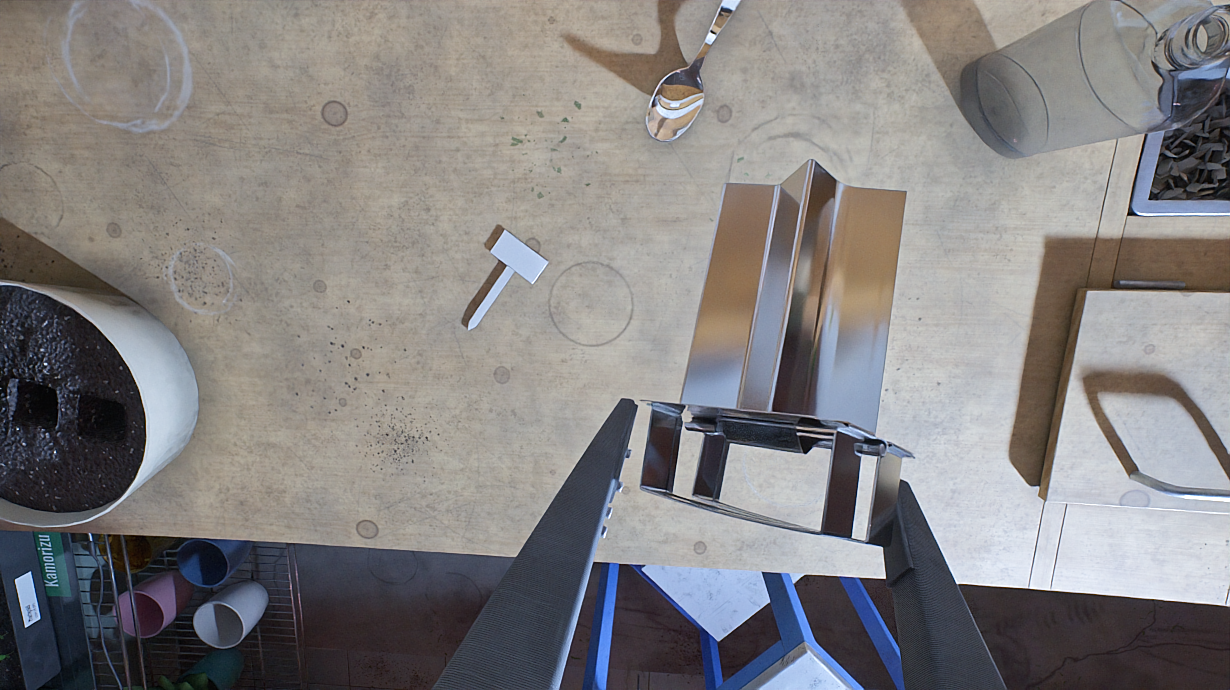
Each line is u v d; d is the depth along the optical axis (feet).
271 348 1.877
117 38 1.708
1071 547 1.811
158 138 1.761
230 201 1.784
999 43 1.535
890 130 1.599
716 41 1.585
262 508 2.005
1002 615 4.987
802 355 0.443
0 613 3.212
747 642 5.234
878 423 1.775
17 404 1.774
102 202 1.816
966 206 1.625
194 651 5.721
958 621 0.399
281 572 4.920
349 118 1.704
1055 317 1.670
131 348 1.685
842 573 1.889
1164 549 1.789
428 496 1.946
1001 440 1.757
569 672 5.447
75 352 1.699
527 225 1.730
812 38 1.566
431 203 1.738
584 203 1.704
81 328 1.688
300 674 5.126
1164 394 1.645
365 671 5.624
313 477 1.964
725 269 0.504
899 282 1.682
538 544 0.383
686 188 1.673
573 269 1.748
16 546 3.168
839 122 1.604
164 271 1.849
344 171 1.738
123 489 1.795
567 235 1.728
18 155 1.805
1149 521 1.775
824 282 0.464
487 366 1.833
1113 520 1.783
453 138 1.694
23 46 1.735
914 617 0.410
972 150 1.594
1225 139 1.688
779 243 0.476
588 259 1.738
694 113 1.604
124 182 1.798
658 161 1.663
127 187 1.800
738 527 1.883
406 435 1.905
